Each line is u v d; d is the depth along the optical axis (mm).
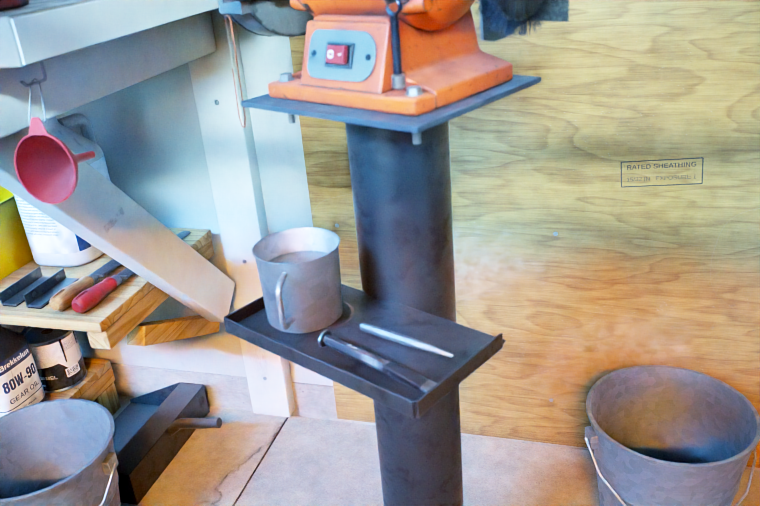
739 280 1231
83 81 957
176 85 1381
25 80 861
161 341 1308
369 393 688
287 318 792
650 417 1302
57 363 1558
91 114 1462
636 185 1210
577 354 1377
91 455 1352
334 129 1317
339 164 1344
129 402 1753
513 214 1292
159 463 1503
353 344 772
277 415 1622
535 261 1319
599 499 1253
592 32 1128
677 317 1290
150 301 1267
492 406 1482
